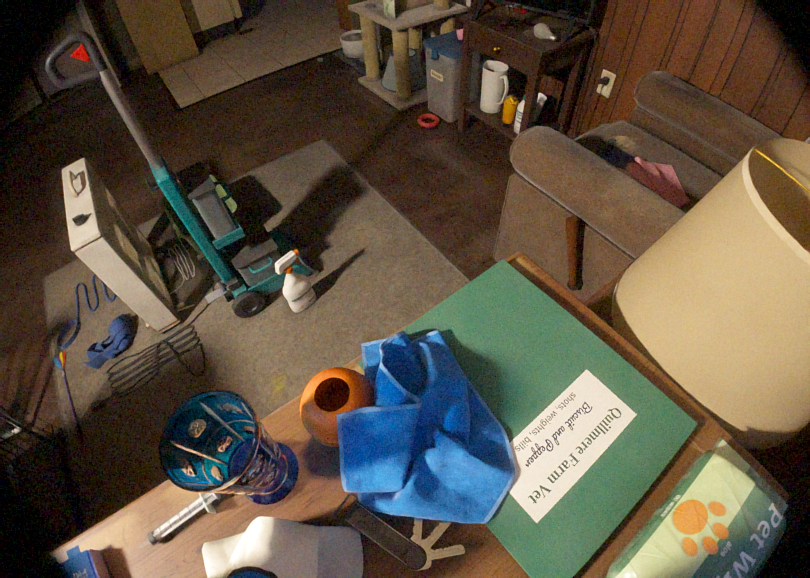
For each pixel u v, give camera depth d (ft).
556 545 1.102
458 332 1.533
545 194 3.712
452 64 7.178
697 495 1.030
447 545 1.147
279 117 7.608
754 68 3.826
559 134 3.604
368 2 7.072
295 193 6.214
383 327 4.744
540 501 1.177
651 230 2.929
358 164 6.626
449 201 6.030
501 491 1.192
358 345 4.612
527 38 5.019
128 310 4.992
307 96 8.051
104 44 8.543
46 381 4.409
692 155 4.370
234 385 4.357
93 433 4.021
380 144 6.941
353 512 1.164
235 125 7.524
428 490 1.181
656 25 4.511
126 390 4.308
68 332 4.808
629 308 1.662
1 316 5.012
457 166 6.518
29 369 4.504
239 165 6.741
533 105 5.499
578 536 1.113
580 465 1.233
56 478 3.667
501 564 1.110
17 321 4.953
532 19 5.445
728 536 0.934
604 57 5.357
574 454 1.254
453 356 1.432
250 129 7.405
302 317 4.860
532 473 1.226
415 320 1.614
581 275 3.805
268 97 8.115
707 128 3.982
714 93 4.390
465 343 1.504
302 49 9.520
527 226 4.114
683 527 0.977
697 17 4.044
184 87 8.694
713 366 1.290
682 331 1.369
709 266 1.247
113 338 4.555
